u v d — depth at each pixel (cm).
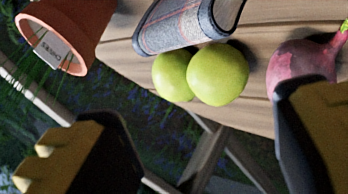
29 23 32.5
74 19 29.6
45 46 27.5
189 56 36.2
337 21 22.8
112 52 49.8
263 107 41.5
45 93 71.7
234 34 31.1
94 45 33.4
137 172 7.3
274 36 28.2
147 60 46.3
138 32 23.3
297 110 5.2
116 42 46.1
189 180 125.0
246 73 30.8
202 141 134.8
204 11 17.0
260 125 46.8
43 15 27.5
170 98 36.5
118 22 40.2
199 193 125.4
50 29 27.7
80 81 388.4
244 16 27.9
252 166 163.8
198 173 124.8
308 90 5.4
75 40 29.2
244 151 155.1
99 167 5.6
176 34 19.6
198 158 129.9
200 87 30.9
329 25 23.3
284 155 5.8
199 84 30.8
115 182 6.1
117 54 49.6
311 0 21.9
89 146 5.9
